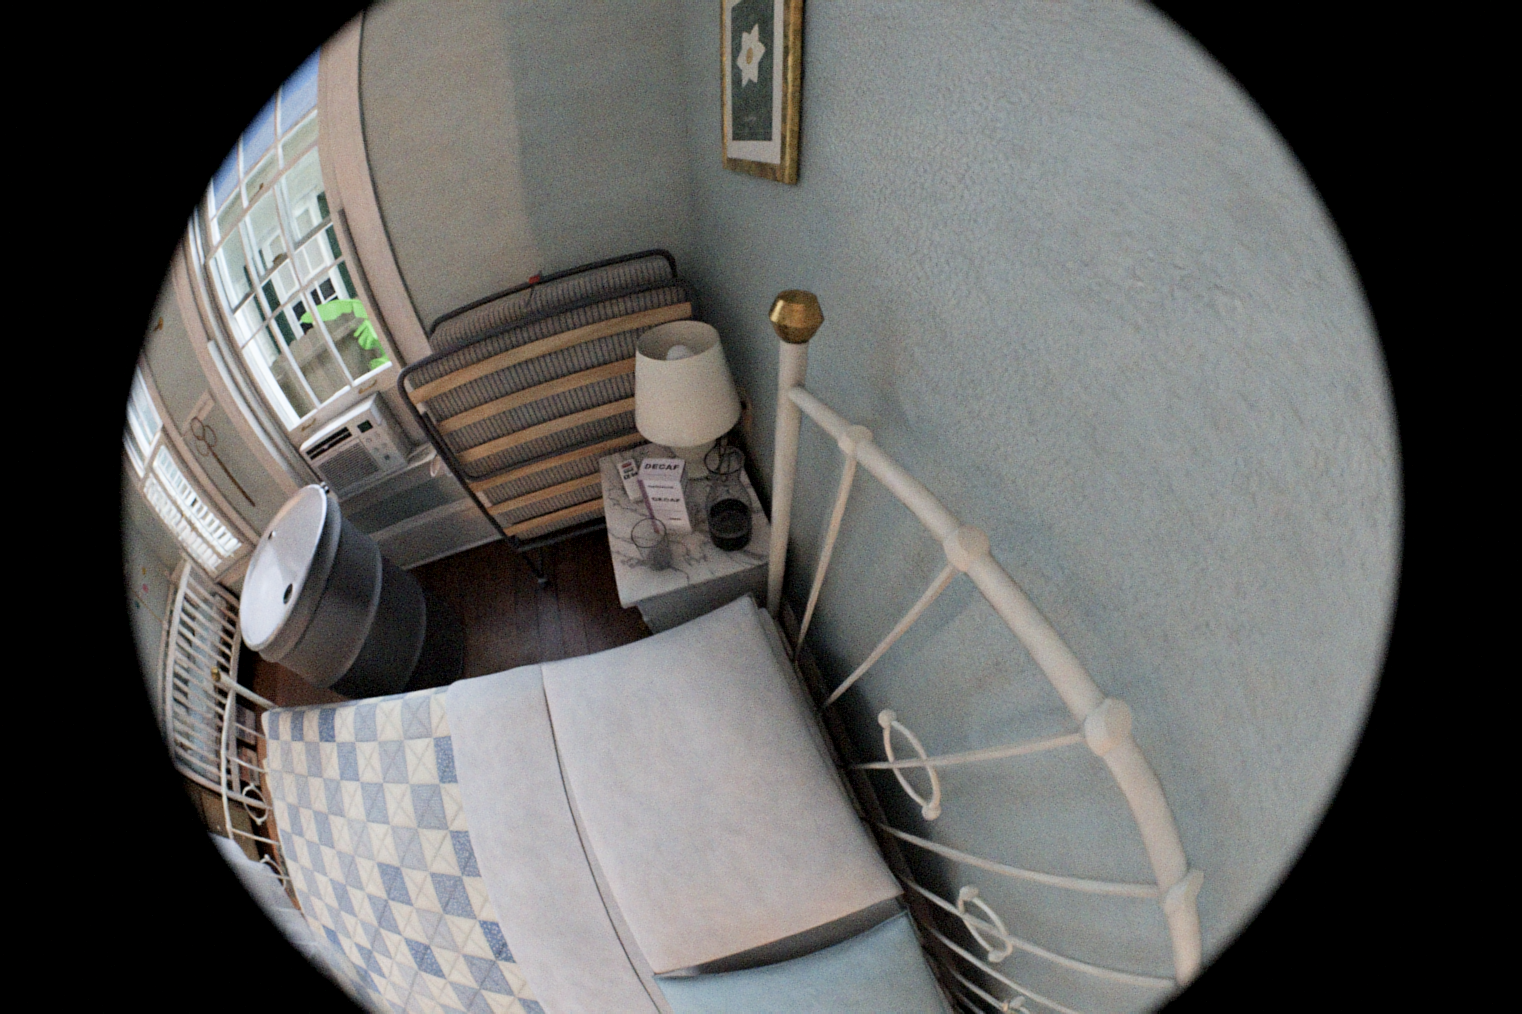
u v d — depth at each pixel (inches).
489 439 36.36
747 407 39.06
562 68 18.12
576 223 34.08
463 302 34.67
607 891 17.97
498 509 43.44
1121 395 6.49
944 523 9.77
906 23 5.08
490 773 21.95
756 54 11.80
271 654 17.40
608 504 38.05
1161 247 3.87
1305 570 2.05
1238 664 3.72
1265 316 2.10
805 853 17.25
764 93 13.46
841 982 11.23
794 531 36.41
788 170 15.28
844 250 15.35
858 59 7.93
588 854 19.72
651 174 32.69
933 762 13.06
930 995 9.60
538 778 22.83
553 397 36.28
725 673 24.41
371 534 51.02
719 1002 10.42
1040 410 9.15
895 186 10.66
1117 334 6.01
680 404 29.93
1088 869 7.30
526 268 35.60
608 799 18.84
